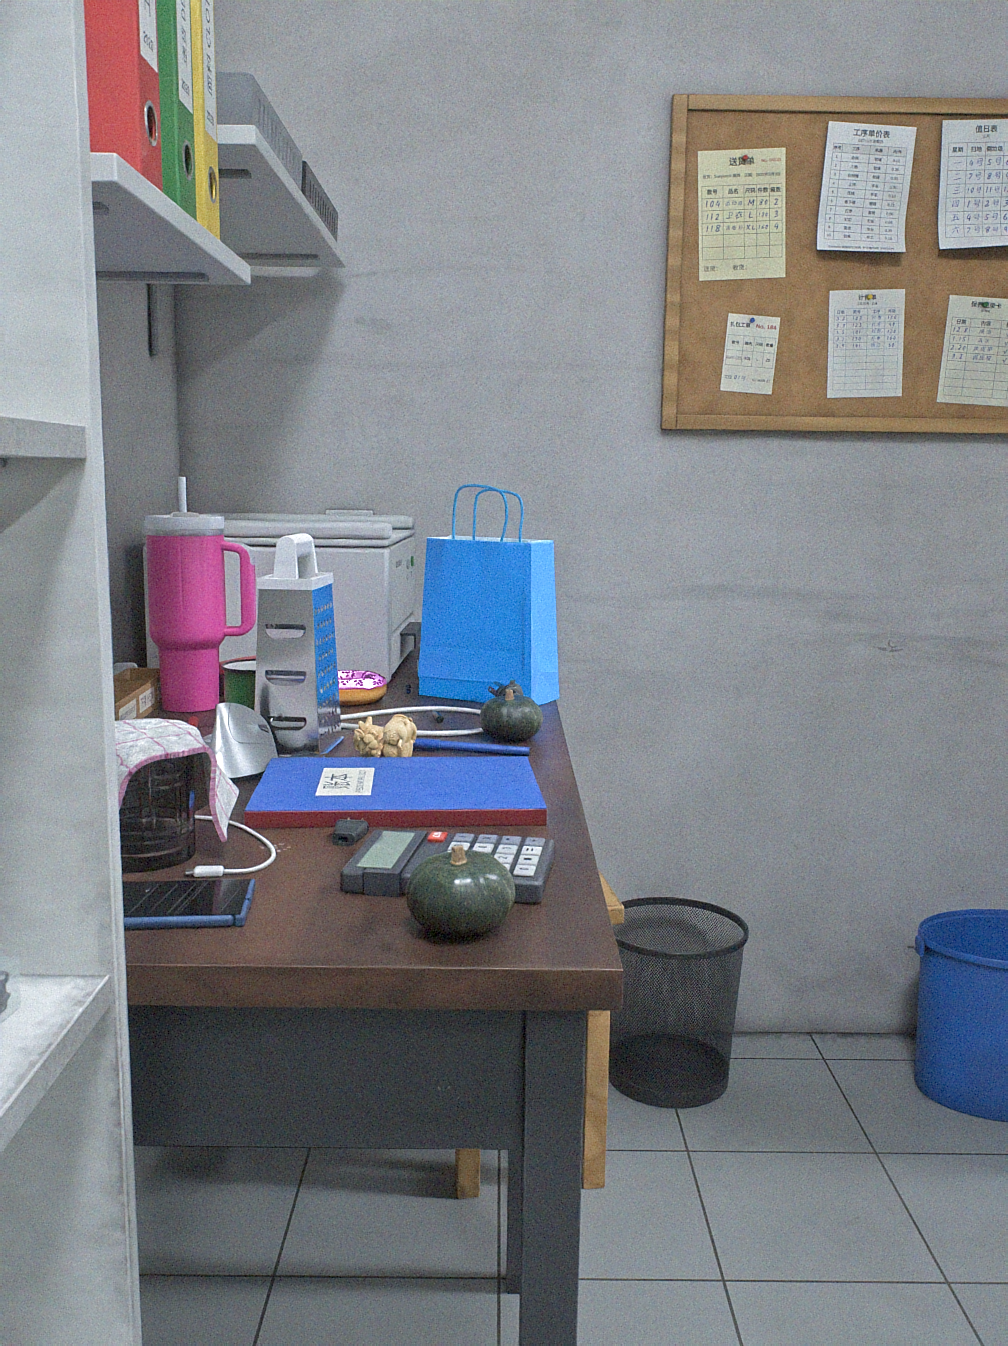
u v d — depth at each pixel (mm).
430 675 1610
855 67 1947
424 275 2001
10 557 646
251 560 1480
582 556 2082
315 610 1321
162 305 1934
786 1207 1700
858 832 2168
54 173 613
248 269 1203
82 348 628
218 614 1480
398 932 782
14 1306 723
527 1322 802
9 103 607
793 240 1978
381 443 2048
